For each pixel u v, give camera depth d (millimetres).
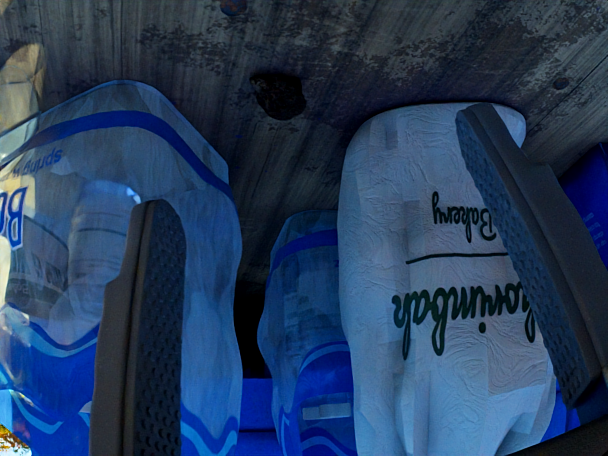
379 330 290
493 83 310
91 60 263
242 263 623
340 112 339
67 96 291
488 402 247
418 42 273
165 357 128
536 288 108
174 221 161
